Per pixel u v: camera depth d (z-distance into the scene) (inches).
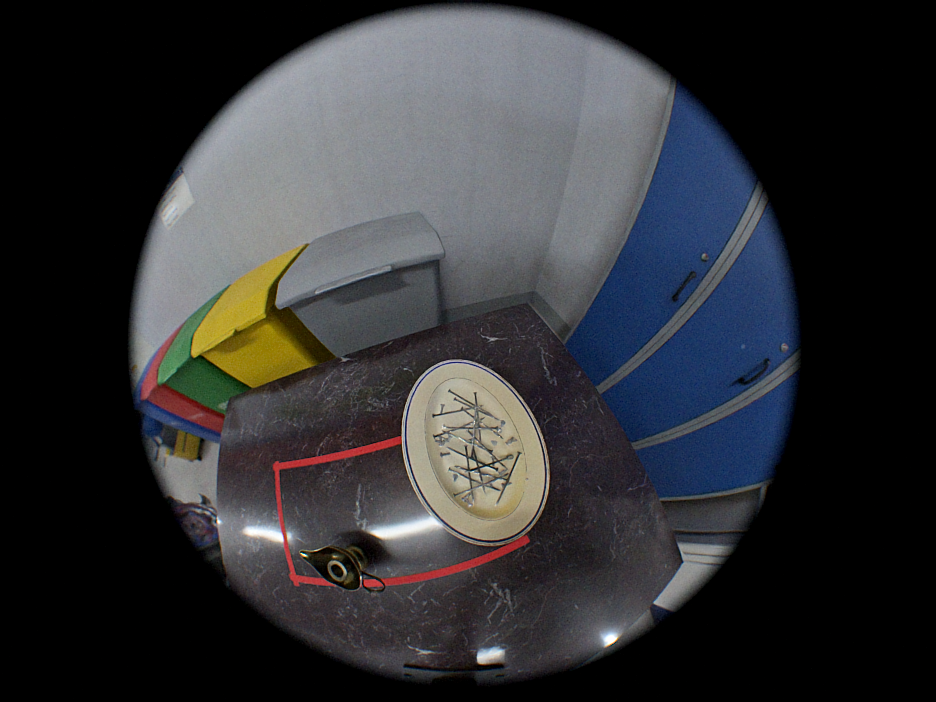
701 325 9.60
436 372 14.19
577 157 25.14
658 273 13.39
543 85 12.13
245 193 10.94
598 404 13.28
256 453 8.70
